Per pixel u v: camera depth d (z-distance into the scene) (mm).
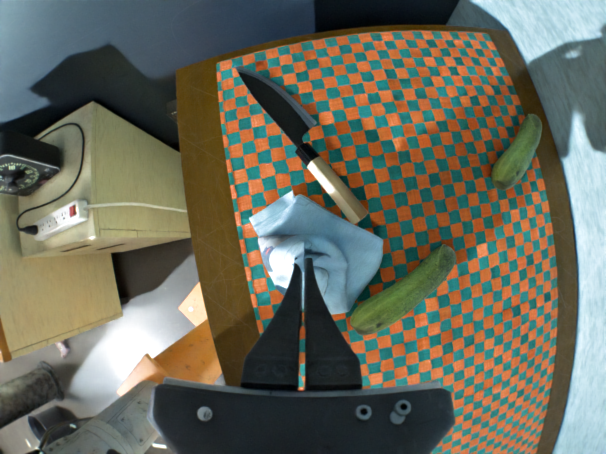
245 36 556
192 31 492
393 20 554
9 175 429
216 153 383
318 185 368
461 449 332
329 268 341
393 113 364
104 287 979
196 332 618
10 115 466
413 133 362
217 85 388
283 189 372
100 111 597
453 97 359
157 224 851
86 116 564
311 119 370
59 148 568
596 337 273
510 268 342
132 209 721
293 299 136
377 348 355
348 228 353
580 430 253
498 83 353
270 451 70
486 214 349
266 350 109
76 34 359
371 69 369
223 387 98
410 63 366
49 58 377
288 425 79
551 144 343
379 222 361
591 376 267
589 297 302
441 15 524
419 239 356
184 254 1145
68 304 755
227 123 383
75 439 201
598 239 279
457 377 342
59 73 438
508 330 338
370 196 364
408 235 358
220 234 378
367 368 353
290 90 377
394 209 360
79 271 852
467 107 357
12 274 537
